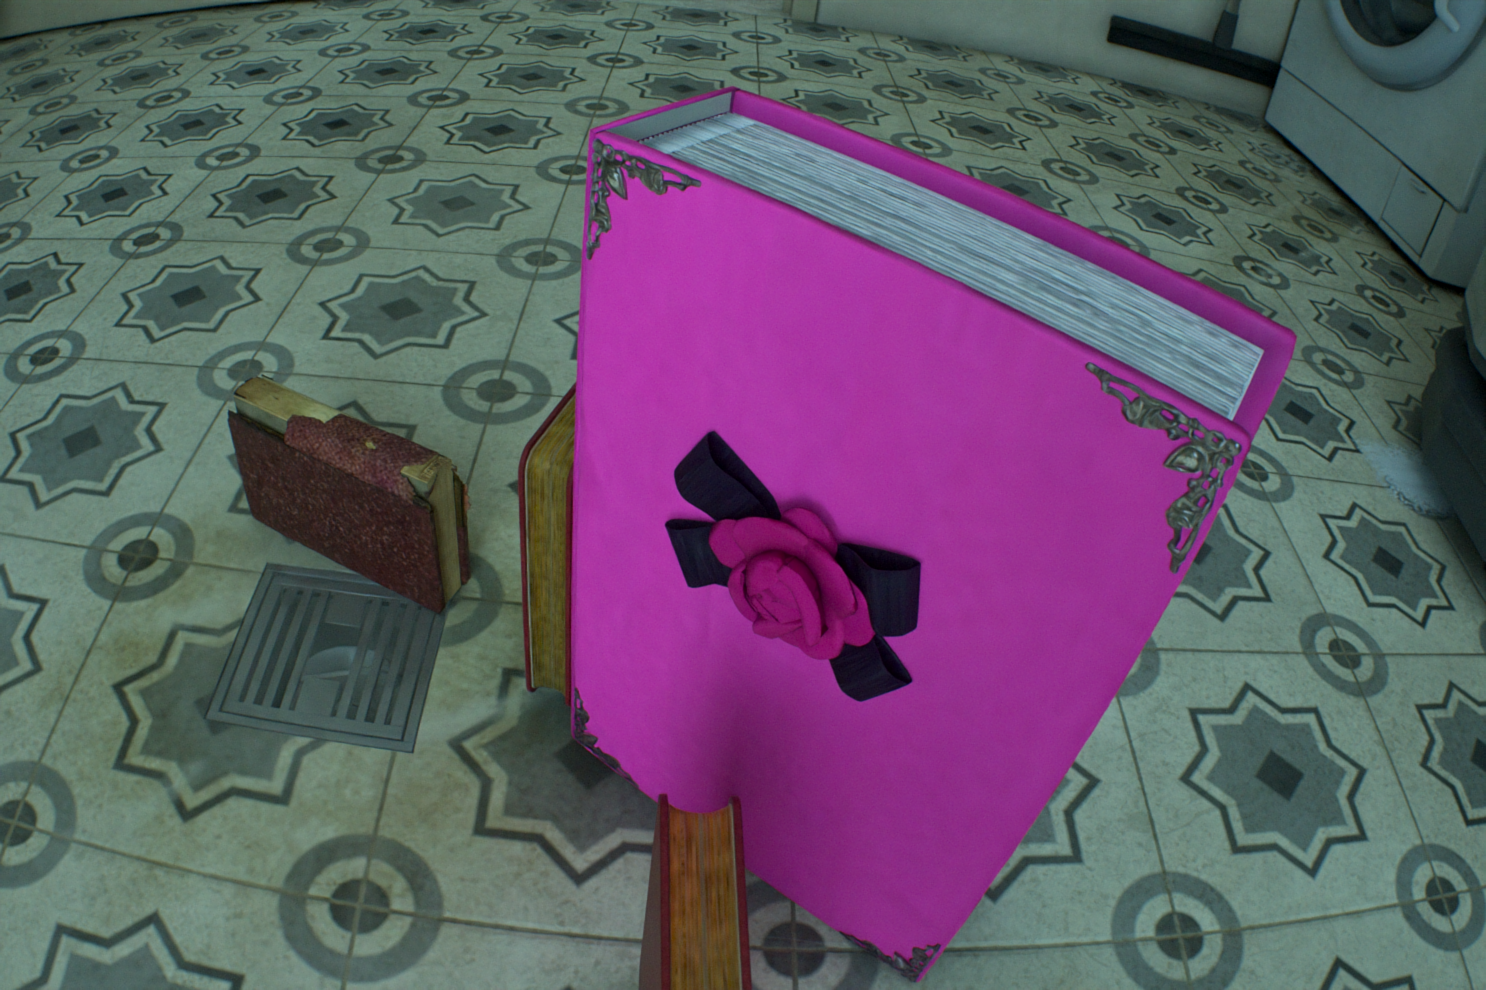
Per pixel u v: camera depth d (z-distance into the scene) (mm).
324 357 725
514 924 421
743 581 325
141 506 581
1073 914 455
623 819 474
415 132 1070
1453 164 1110
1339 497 759
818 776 386
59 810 410
